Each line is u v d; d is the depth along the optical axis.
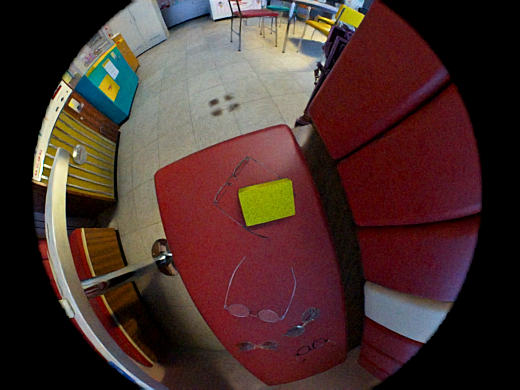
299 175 0.312
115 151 0.783
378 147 0.148
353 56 0.103
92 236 0.415
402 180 0.120
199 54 1.004
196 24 1.328
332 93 0.187
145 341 0.335
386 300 0.142
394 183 0.135
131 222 0.738
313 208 0.301
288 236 0.292
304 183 0.309
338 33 0.200
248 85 0.895
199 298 0.266
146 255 0.707
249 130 0.831
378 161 0.155
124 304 0.418
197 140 0.821
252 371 0.210
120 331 0.212
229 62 0.955
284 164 0.315
